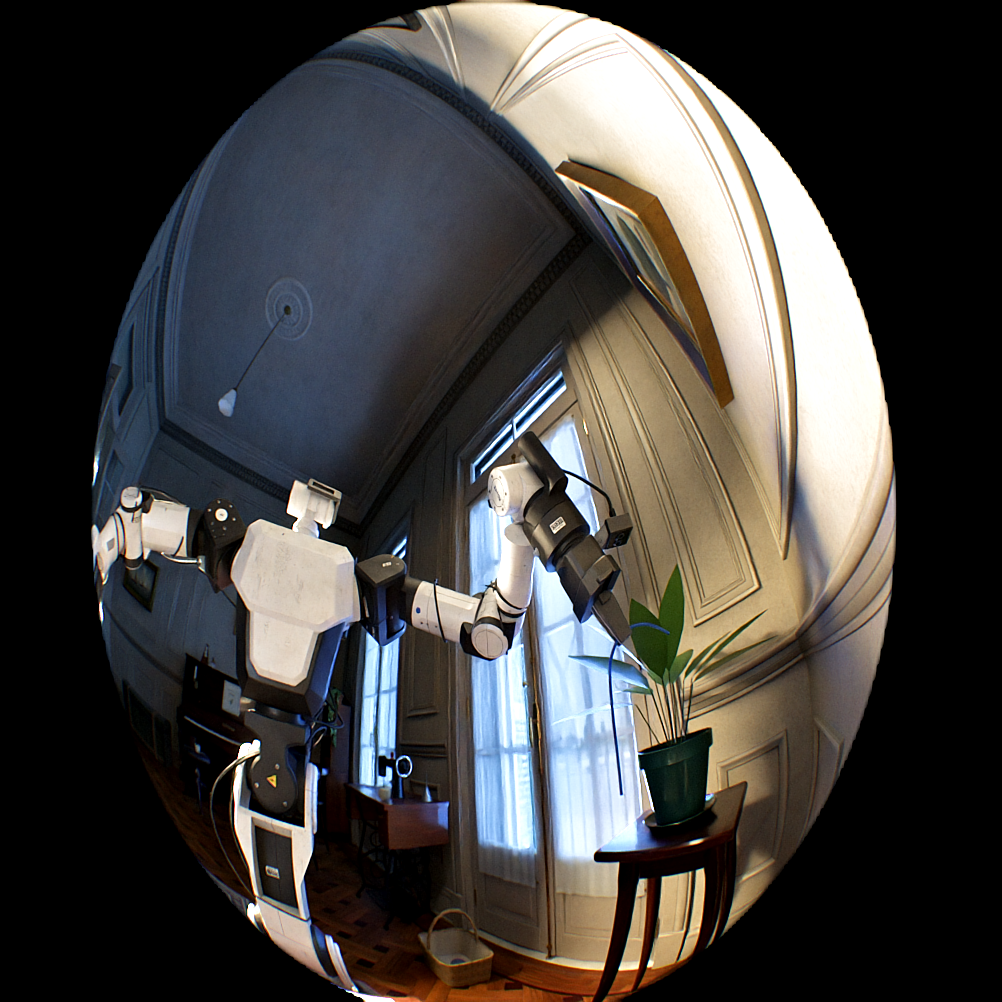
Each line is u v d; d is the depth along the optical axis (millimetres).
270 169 1388
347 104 1220
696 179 189
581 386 1701
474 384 2945
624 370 1492
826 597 244
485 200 2097
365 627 679
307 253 2152
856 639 145
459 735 1680
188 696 1831
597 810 964
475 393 2860
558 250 2292
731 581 841
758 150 56
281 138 1192
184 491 2813
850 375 91
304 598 507
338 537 4588
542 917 886
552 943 760
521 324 2558
